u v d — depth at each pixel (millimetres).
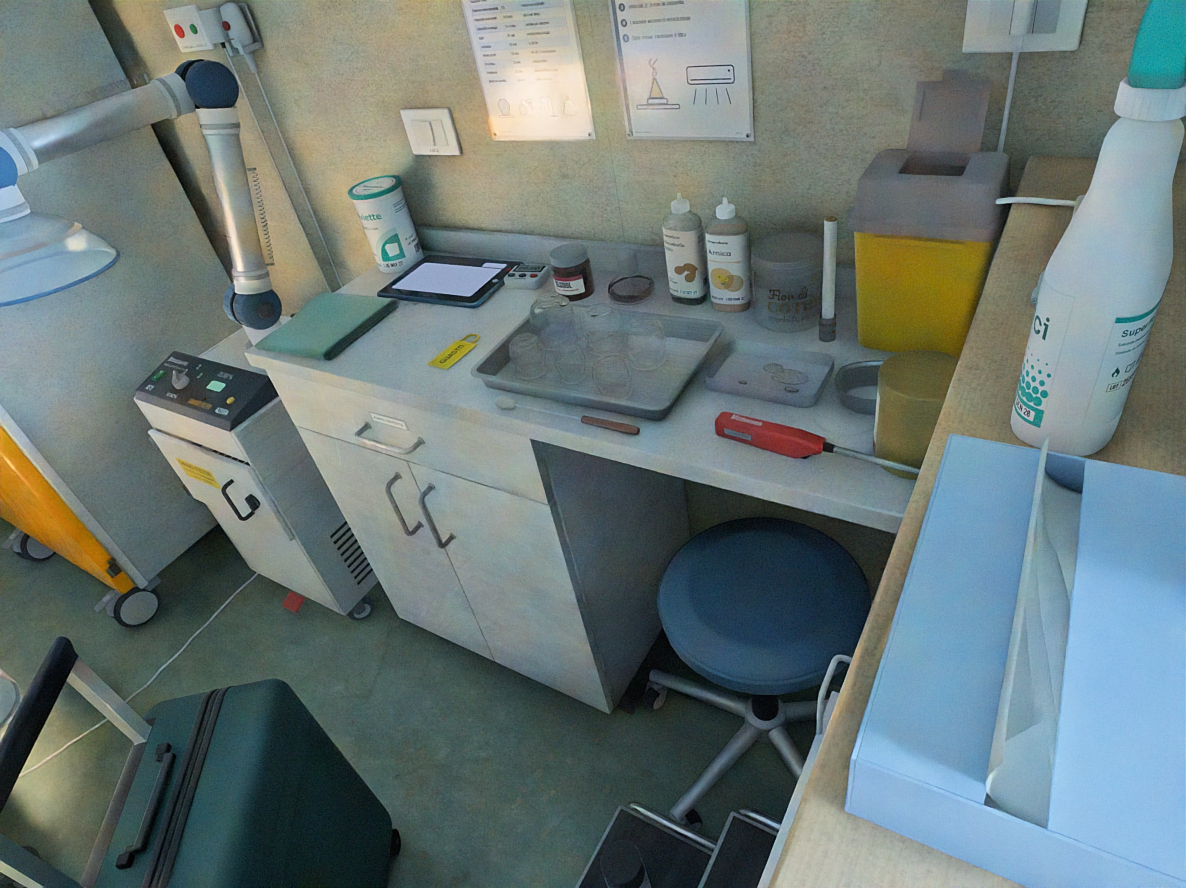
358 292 1413
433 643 1844
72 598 2199
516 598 1383
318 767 1169
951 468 418
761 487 828
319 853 1107
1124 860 253
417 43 1228
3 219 1210
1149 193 381
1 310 1514
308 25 1326
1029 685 324
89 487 1743
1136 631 320
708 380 959
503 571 1341
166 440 1666
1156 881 250
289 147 1566
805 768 579
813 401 900
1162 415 491
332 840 1158
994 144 882
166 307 1812
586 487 1207
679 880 1145
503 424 1014
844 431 864
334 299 1360
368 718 1702
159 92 1384
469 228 1438
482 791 1519
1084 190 772
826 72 931
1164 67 341
